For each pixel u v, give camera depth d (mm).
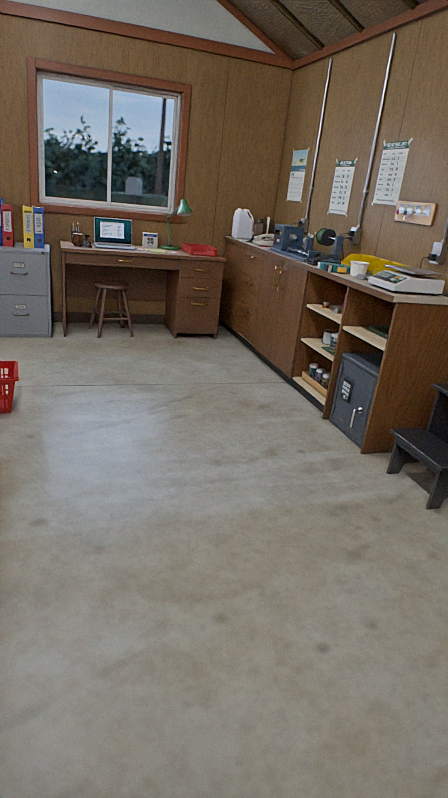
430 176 2884
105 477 2342
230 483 2411
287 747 1260
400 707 1397
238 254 4574
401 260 3159
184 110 4310
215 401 3336
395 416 2807
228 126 4484
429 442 2484
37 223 4031
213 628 1593
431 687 1467
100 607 1622
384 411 2768
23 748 1186
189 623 1602
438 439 2530
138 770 1171
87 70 3975
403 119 3084
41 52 3844
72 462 2433
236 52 4241
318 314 3494
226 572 1839
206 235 4824
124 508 2135
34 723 1246
